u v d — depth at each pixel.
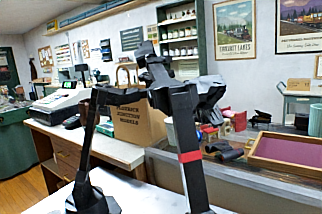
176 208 0.642
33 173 2.502
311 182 0.797
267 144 0.745
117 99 0.511
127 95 0.509
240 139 2.838
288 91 1.957
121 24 3.754
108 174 0.875
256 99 2.578
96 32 4.276
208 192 0.717
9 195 2.080
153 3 3.195
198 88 0.549
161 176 0.854
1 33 6.352
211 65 2.853
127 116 0.943
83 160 0.565
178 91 0.416
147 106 0.847
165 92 0.407
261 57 2.417
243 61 2.564
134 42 3.636
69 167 1.223
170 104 0.388
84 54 4.737
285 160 0.627
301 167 0.547
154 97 0.404
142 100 0.854
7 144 2.367
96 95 0.525
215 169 0.656
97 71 4.235
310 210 0.513
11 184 2.286
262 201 0.594
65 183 1.416
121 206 0.673
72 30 4.843
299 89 1.932
